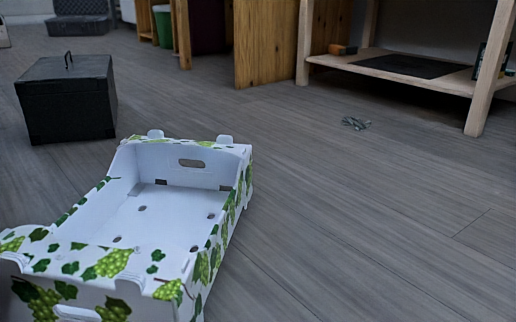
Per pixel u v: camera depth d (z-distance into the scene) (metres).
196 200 0.943
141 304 0.505
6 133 1.341
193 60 2.489
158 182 1.032
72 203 0.935
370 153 1.207
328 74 2.159
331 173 1.084
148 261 0.535
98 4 3.654
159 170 0.994
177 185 1.004
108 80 1.281
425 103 1.680
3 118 1.478
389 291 0.681
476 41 1.772
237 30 1.742
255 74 1.895
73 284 0.515
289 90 1.857
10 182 1.027
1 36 2.796
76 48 2.863
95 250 0.552
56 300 0.537
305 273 0.721
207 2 2.523
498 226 0.859
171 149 0.959
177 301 0.492
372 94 1.802
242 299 0.662
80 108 1.235
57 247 0.557
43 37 3.342
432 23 1.906
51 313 0.552
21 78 1.191
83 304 0.529
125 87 1.890
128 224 0.851
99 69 1.299
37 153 1.193
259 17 1.790
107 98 1.244
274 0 1.809
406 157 1.182
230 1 2.836
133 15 3.588
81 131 1.267
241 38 1.770
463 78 1.503
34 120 1.212
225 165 0.951
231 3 2.847
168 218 0.873
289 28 1.925
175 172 0.987
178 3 2.075
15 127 1.393
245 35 1.778
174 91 1.831
